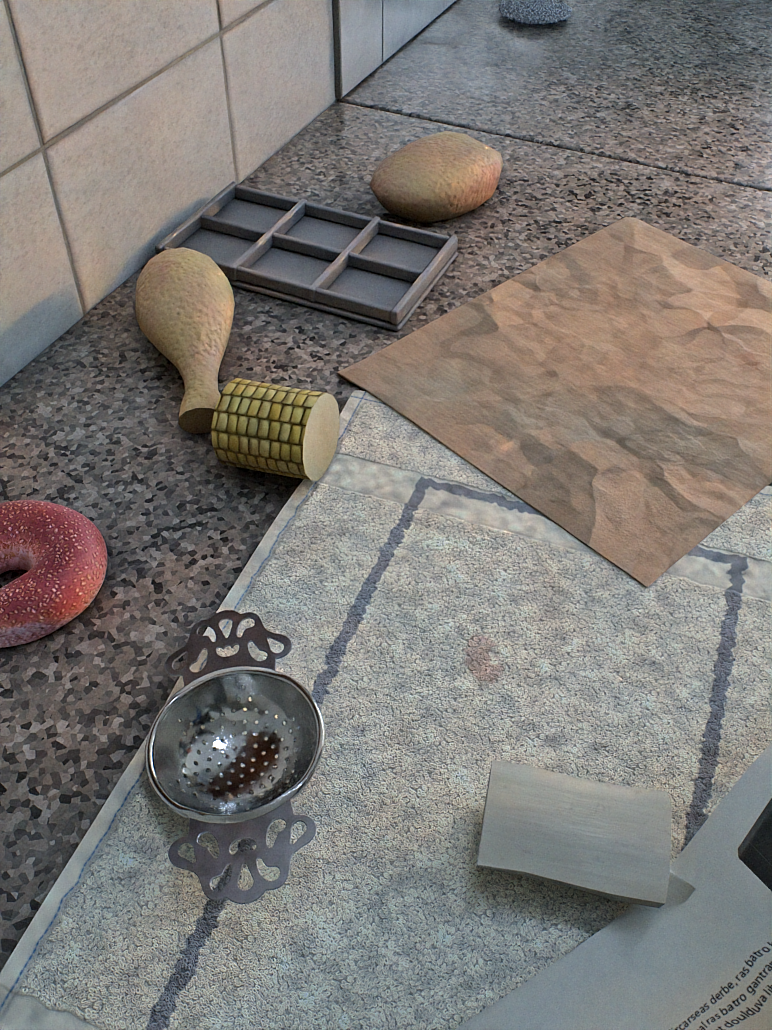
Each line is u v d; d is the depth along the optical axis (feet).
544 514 1.762
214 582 1.668
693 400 2.001
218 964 1.224
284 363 2.089
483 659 1.547
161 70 2.217
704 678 1.524
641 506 1.773
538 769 1.304
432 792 1.387
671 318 2.206
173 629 1.599
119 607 1.630
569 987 1.191
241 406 1.749
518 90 3.056
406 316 2.188
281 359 2.099
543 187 2.628
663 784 1.398
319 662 1.537
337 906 1.275
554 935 1.251
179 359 1.975
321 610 1.609
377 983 1.209
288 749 1.406
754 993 1.116
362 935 1.249
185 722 1.418
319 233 2.426
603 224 2.496
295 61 2.726
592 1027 1.142
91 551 1.617
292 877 1.301
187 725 1.419
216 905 1.275
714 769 1.415
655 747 1.440
